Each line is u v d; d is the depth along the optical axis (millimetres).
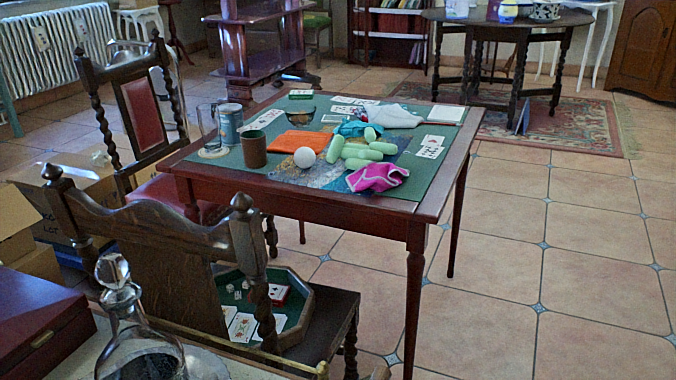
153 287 886
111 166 2050
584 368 1629
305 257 2203
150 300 913
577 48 4575
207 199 1417
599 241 2272
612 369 1623
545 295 1951
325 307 1223
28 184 1923
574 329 1785
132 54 1785
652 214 2472
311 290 1211
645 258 2152
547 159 3066
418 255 1211
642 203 2570
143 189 1803
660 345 1711
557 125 3531
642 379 1586
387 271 2103
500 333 1774
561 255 2182
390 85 4512
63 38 4108
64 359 762
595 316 1842
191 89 4537
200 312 882
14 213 1559
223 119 1439
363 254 2215
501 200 2624
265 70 3636
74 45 4221
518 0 3282
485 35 3250
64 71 4217
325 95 1902
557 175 2870
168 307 906
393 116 1615
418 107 1758
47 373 737
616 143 3226
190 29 5765
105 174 1983
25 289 789
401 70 4998
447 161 1353
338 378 1611
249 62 3860
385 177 1216
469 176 2879
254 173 1309
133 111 1799
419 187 1223
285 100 1856
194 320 903
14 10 3847
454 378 1604
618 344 1719
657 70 3821
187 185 1403
